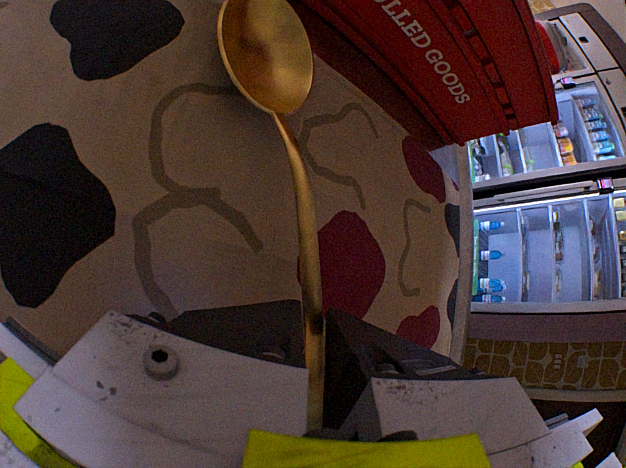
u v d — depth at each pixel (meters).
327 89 0.147
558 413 1.279
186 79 0.092
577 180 1.075
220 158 0.102
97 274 0.068
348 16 0.146
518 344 1.686
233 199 0.105
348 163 0.152
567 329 0.889
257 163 0.113
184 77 0.092
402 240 0.182
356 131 0.161
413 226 0.194
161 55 0.084
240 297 0.103
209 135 0.099
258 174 0.113
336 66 0.158
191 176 0.094
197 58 0.095
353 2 0.135
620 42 0.555
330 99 0.148
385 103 0.192
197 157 0.096
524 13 0.091
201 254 0.094
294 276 0.121
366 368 0.052
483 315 1.332
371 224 0.160
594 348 1.099
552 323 0.974
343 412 0.053
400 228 0.181
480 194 1.650
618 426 0.659
